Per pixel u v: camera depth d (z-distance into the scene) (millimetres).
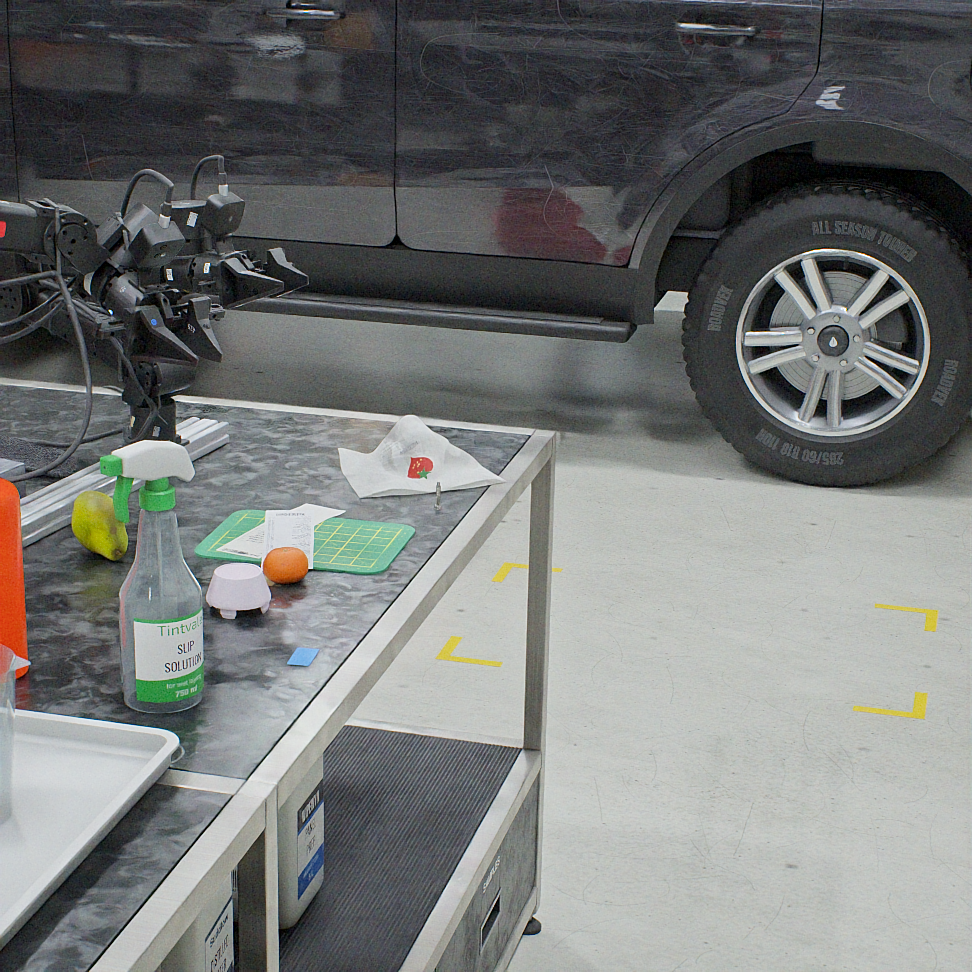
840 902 3326
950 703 4083
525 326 5371
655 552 4877
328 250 5499
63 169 5599
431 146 5312
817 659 4281
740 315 5266
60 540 2492
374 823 2875
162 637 1997
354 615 2282
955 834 3557
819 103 5011
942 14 4896
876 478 5323
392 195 5379
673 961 3144
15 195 5662
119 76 5467
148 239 2166
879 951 3185
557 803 3635
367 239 5459
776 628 4439
